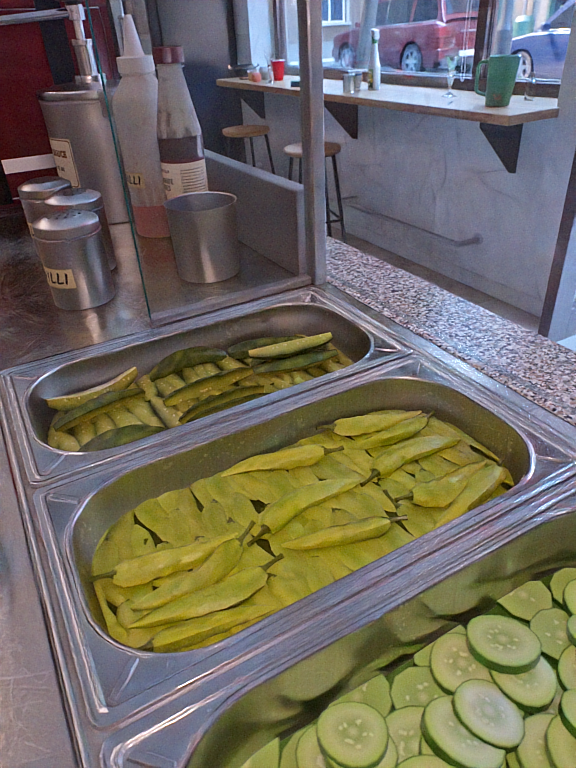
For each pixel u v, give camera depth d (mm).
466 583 312
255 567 337
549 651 306
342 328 574
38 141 959
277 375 550
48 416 502
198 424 425
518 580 337
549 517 331
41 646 279
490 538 319
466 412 445
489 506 342
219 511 388
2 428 435
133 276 692
